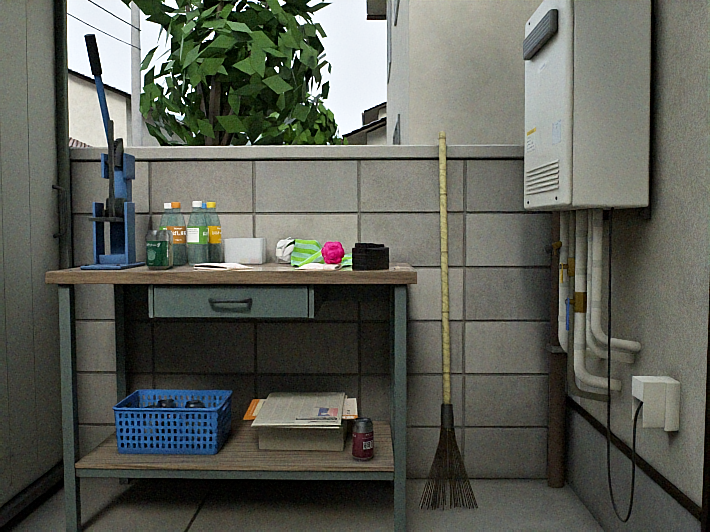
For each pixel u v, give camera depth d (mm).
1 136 2130
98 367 2604
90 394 2610
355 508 2328
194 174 2553
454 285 2552
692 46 1559
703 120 1510
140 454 2169
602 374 2180
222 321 2587
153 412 2158
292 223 2554
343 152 2524
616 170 1757
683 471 1607
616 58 1741
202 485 2537
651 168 1794
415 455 2591
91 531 2143
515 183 2526
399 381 2043
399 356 2039
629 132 1751
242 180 2550
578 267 1999
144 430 2240
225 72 3791
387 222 2546
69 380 2068
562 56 1772
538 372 2563
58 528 2163
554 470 2496
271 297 2040
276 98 4377
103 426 2617
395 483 2061
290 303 2039
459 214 2540
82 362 2604
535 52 2034
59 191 2536
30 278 2321
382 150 2520
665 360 1711
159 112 5039
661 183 1734
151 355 2596
